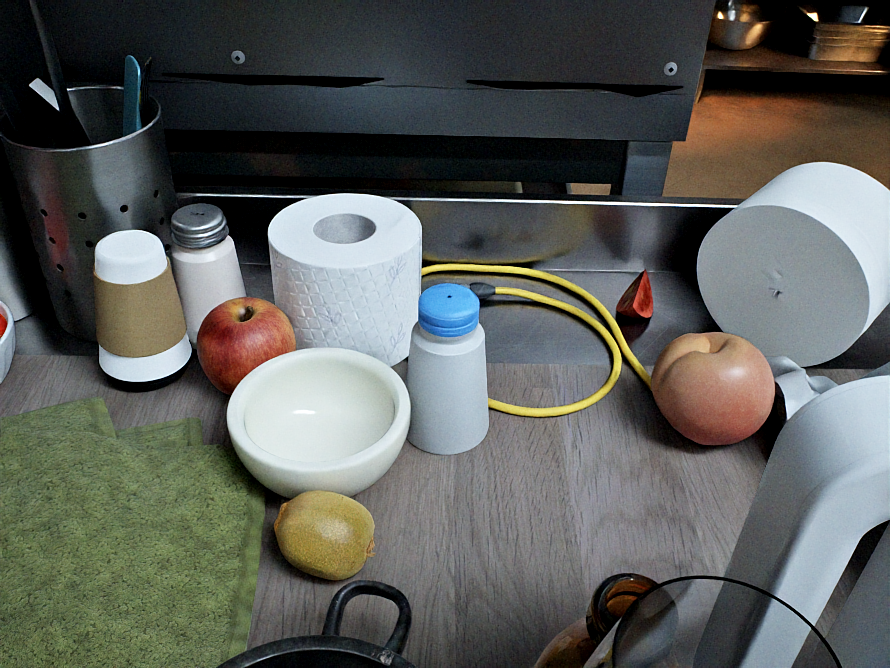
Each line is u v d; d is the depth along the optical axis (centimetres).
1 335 60.5
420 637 46.2
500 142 73.6
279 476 48.8
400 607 40.6
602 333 67.9
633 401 61.9
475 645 45.9
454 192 72.1
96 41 65.7
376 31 65.6
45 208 58.7
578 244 74.1
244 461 50.1
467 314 51.7
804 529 22.1
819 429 22.5
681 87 68.5
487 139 73.4
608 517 53.2
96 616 43.3
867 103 323.1
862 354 67.6
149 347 58.5
